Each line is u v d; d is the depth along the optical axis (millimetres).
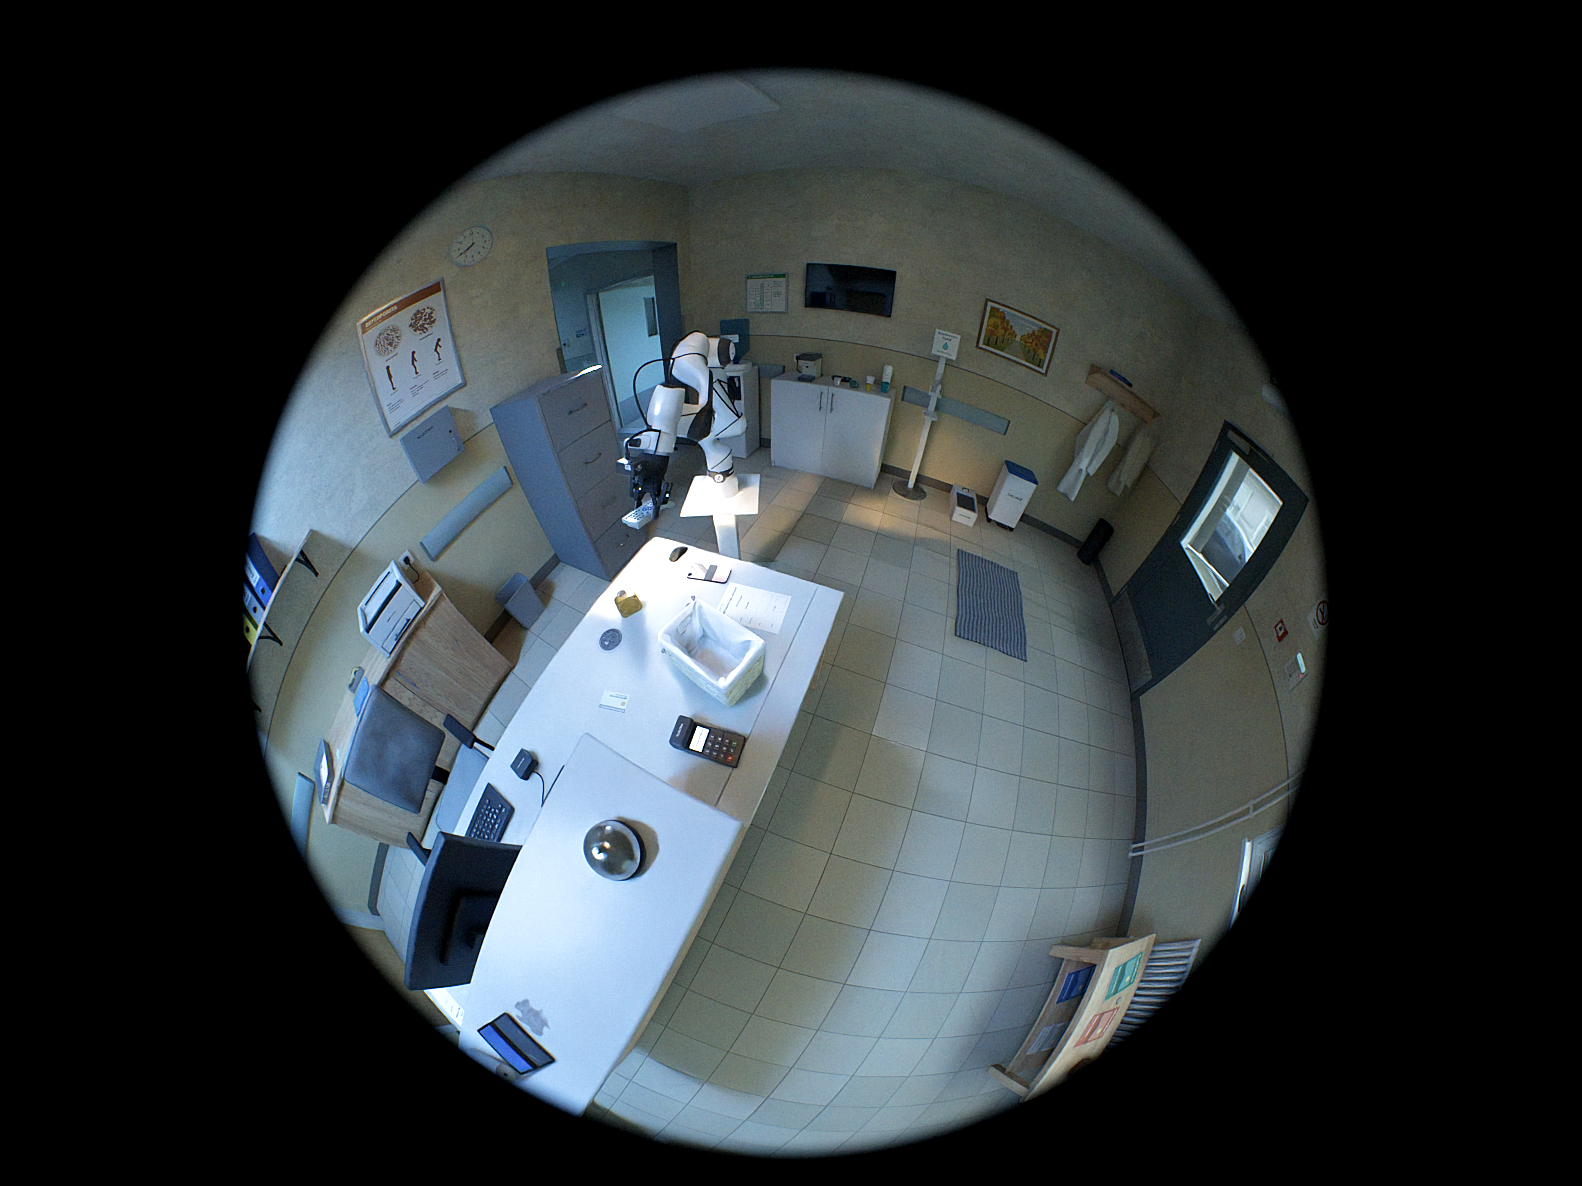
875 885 1059
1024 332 1448
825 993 727
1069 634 1874
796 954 862
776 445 2785
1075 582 2223
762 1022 616
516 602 1625
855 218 1209
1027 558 2359
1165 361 766
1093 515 2216
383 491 673
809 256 1604
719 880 897
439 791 1011
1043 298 1135
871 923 946
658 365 3859
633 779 378
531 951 183
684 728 726
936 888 1021
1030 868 996
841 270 1610
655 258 1661
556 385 1090
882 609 1968
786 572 2132
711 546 2274
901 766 1398
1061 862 971
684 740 712
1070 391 1588
